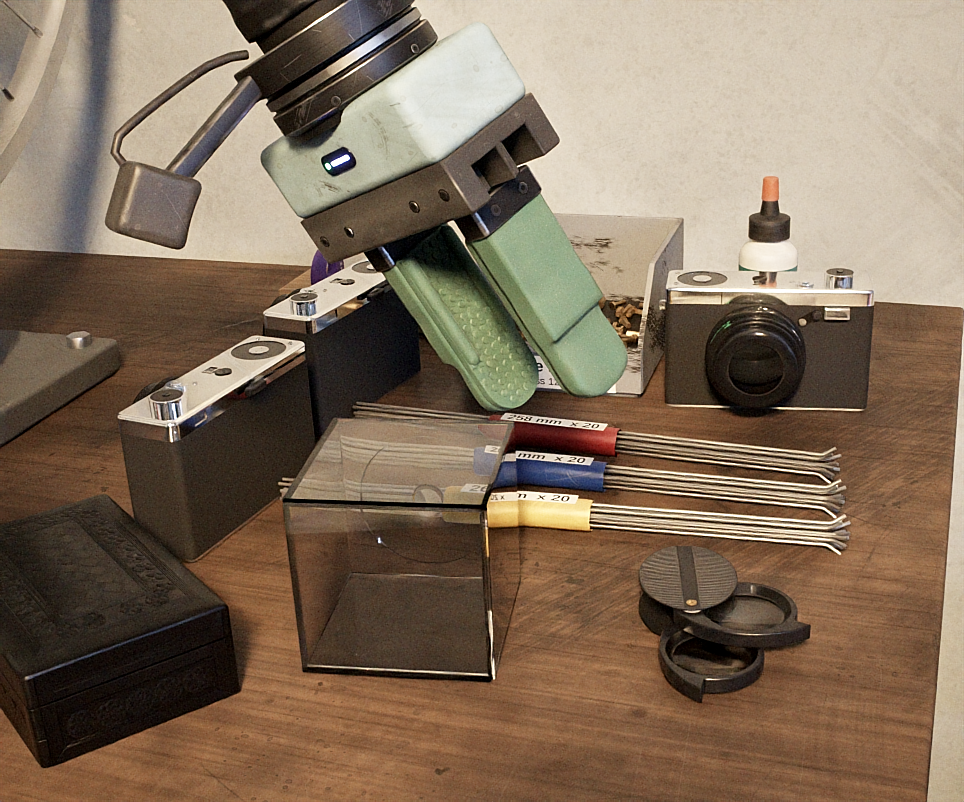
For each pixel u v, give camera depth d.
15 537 0.553
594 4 0.910
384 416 0.740
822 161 0.901
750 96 0.900
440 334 0.512
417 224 0.460
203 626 0.501
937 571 0.580
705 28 0.892
